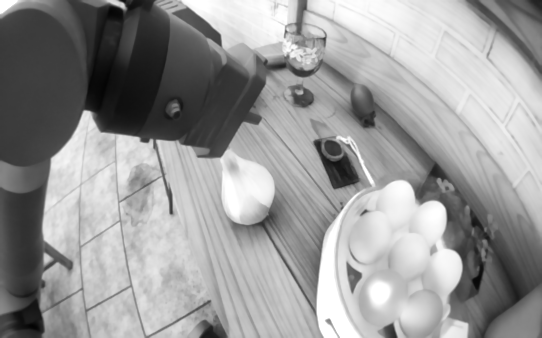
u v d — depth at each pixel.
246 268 0.264
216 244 0.281
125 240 1.150
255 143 0.389
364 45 0.438
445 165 0.345
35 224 0.085
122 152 1.588
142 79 0.097
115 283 0.984
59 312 0.767
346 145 0.396
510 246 0.192
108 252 1.088
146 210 1.285
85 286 0.927
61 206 1.235
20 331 0.057
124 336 0.820
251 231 0.294
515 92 0.157
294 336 0.216
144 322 0.889
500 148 0.226
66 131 0.060
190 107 0.136
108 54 0.081
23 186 0.066
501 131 0.215
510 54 0.140
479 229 0.227
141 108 0.106
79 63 0.051
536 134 0.123
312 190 0.333
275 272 0.262
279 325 0.224
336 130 0.417
